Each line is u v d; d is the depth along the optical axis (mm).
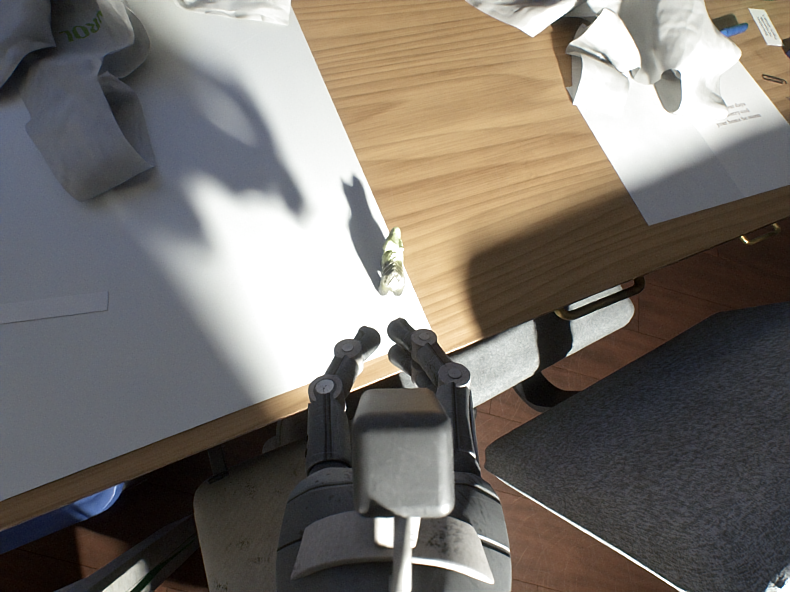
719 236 348
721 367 309
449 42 391
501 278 306
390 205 317
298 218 300
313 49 365
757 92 423
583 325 621
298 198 306
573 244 326
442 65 379
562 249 323
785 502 178
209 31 354
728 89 419
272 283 280
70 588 540
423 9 403
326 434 148
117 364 248
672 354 386
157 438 237
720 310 1191
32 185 283
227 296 272
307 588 100
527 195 337
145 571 610
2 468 222
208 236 286
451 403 149
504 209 329
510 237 320
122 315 259
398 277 264
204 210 293
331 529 103
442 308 291
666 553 186
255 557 340
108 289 264
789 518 174
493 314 295
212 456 315
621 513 219
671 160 372
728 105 410
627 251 330
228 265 280
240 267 281
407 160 334
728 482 199
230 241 287
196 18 358
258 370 258
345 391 176
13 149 291
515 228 324
